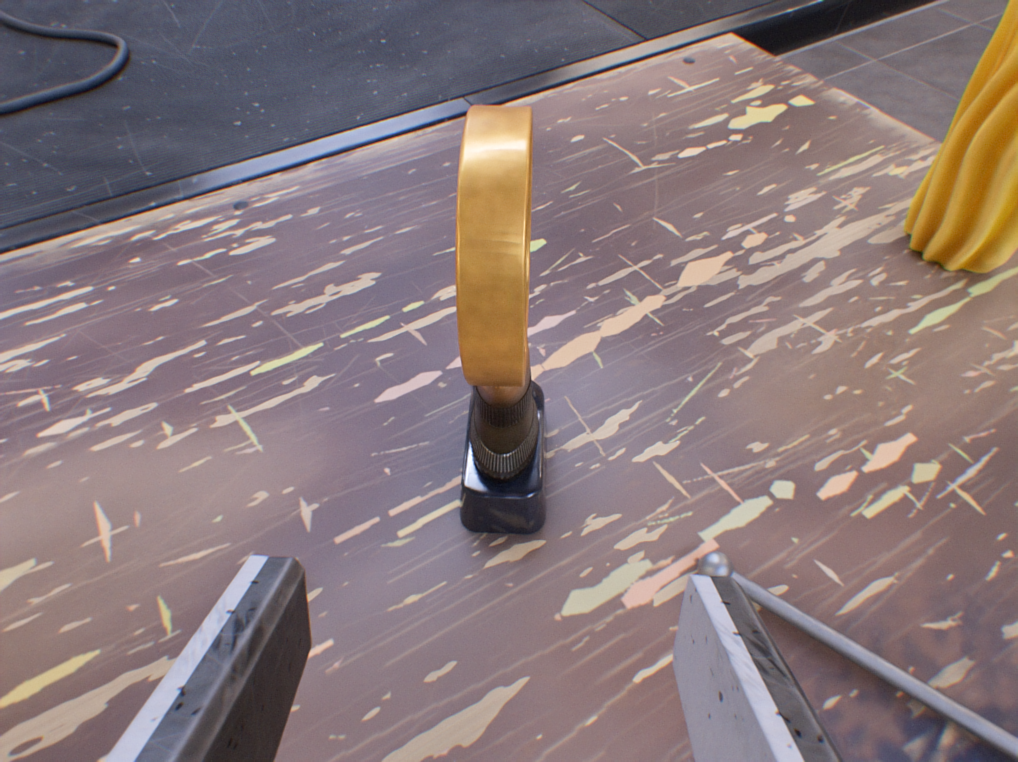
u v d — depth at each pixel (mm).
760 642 92
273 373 301
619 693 212
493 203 142
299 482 264
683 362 301
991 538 245
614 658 219
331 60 521
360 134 451
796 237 358
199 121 463
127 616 230
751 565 239
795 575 236
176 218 376
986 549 242
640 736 204
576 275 341
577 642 222
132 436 279
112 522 254
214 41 544
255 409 287
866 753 201
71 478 266
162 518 254
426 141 425
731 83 468
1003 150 287
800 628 218
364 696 212
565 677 215
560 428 279
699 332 313
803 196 381
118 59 510
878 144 414
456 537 247
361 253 354
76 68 515
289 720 208
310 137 448
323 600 233
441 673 216
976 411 282
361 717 209
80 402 291
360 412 286
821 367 298
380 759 201
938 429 276
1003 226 312
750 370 298
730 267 343
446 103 477
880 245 352
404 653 221
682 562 240
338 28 558
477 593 233
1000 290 329
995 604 229
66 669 219
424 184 395
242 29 558
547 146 420
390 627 226
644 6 578
